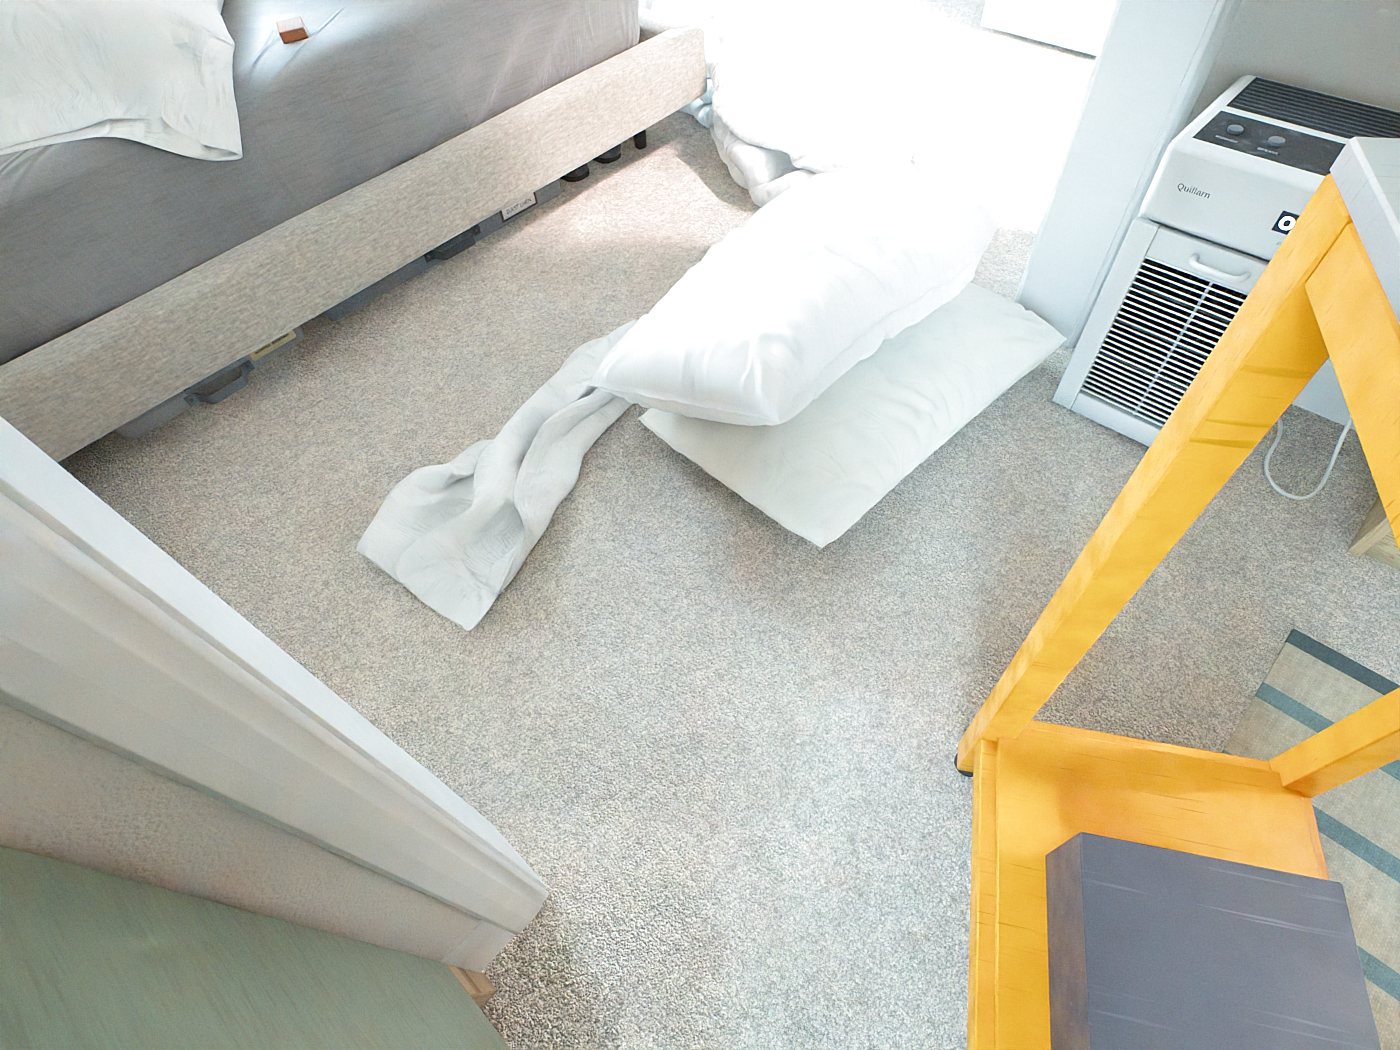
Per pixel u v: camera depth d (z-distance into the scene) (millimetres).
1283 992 598
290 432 1409
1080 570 586
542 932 889
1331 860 876
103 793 362
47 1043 254
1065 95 1956
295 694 432
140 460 1391
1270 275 369
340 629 1151
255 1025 371
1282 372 382
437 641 1128
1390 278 282
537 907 892
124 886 371
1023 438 1286
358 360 1517
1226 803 778
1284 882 643
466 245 1683
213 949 395
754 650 1086
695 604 1137
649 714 1039
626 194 1813
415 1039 532
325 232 1360
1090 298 1317
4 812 329
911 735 999
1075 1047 614
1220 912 633
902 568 1151
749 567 1169
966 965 843
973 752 886
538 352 1496
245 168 1280
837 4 2379
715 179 1827
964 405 1199
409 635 1137
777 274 1050
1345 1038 578
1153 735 979
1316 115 945
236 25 1368
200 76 1198
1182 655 1040
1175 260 1022
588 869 927
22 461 308
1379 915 841
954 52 2137
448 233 1543
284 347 1556
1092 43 2025
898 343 1228
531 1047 824
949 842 919
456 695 1074
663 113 1786
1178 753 823
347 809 493
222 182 1267
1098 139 1139
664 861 927
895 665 1058
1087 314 1344
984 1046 683
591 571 1184
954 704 1020
